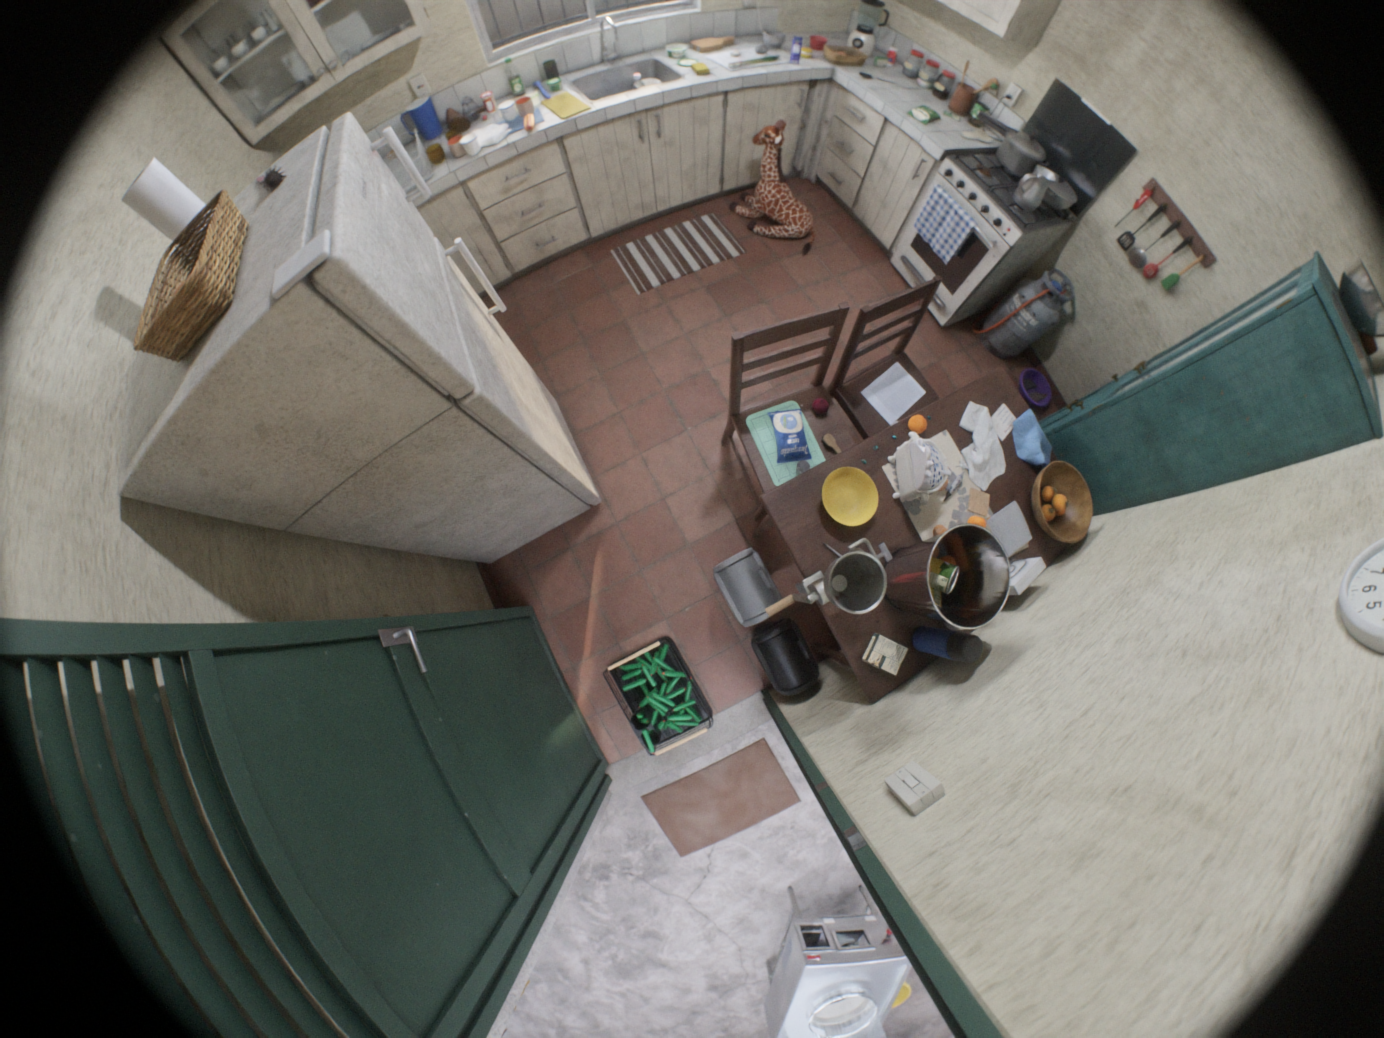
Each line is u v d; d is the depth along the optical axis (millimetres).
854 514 1161
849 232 2271
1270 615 300
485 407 820
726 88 1464
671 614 1847
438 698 919
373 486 806
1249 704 246
